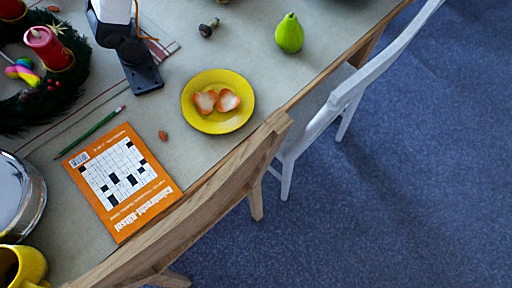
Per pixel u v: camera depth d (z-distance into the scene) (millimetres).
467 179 1499
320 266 1357
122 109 761
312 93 1113
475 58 1718
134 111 760
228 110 754
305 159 1514
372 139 1555
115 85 779
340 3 881
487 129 1584
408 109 1613
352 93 680
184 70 801
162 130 746
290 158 997
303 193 1459
